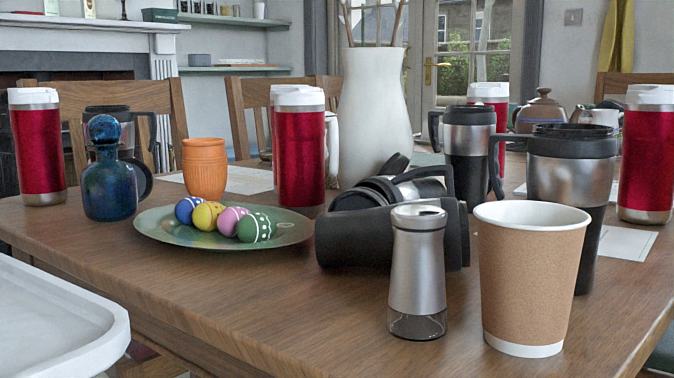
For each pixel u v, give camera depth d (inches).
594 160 20.87
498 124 40.84
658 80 98.04
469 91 41.38
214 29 164.02
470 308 21.33
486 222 17.33
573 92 119.86
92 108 37.33
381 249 24.07
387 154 36.11
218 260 27.02
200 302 22.10
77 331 20.51
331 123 35.62
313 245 29.22
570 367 17.04
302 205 33.60
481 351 18.06
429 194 32.09
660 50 108.12
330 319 20.49
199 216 30.45
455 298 22.27
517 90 135.34
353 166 36.63
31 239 30.83
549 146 21.29
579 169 20.92
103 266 26.32
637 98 31.42
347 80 36.93
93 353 17.74
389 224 24.06
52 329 20.69
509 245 16.84
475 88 40.81
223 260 27.01
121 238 30.76
